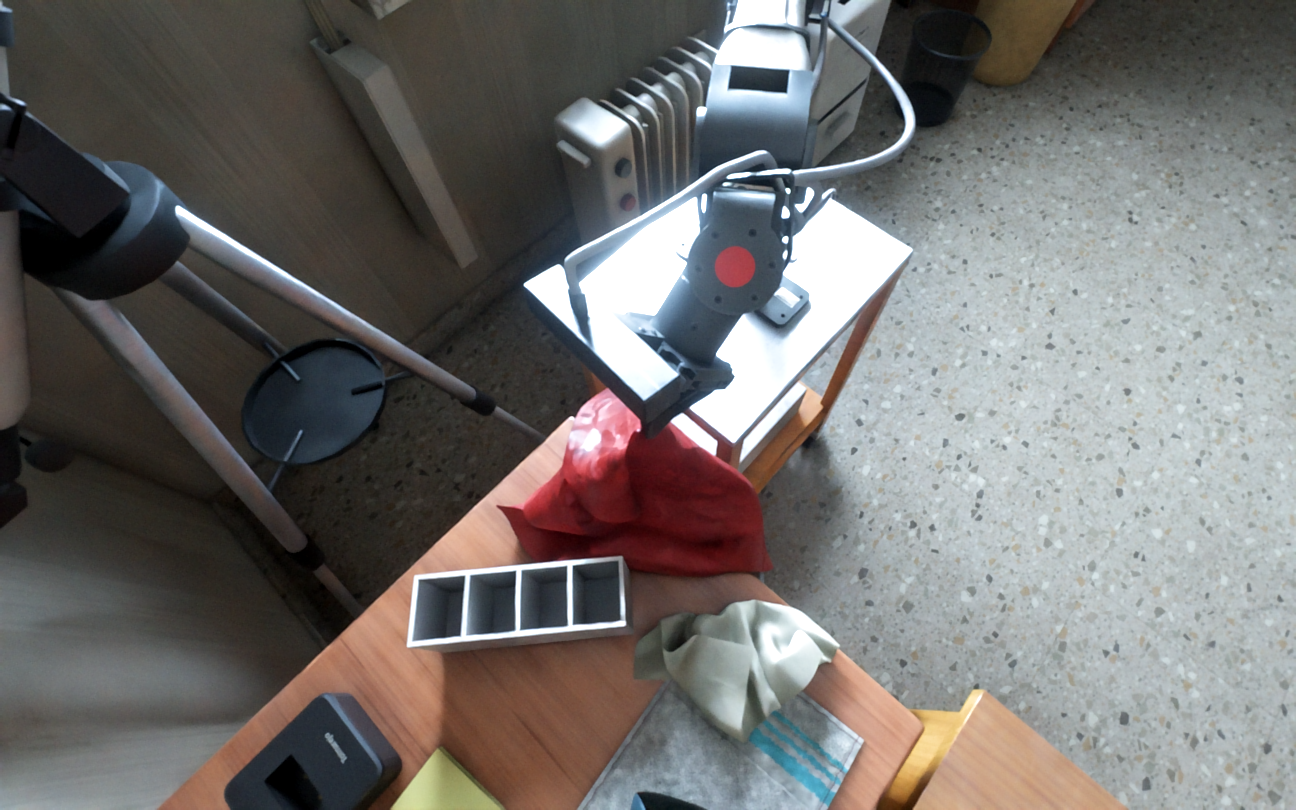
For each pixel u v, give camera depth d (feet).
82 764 1.912
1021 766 1.905
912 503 4.695
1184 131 6.494
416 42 3.629
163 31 2.721
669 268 2.793
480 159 4.530
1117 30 7.282
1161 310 5.469
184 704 2.516
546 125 4.832
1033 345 5.321
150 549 3.294
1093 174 6.229
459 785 1.823
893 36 7.283
